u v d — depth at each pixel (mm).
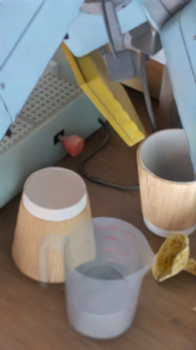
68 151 1232
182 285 1151
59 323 1098
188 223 1188
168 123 1261
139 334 1093
